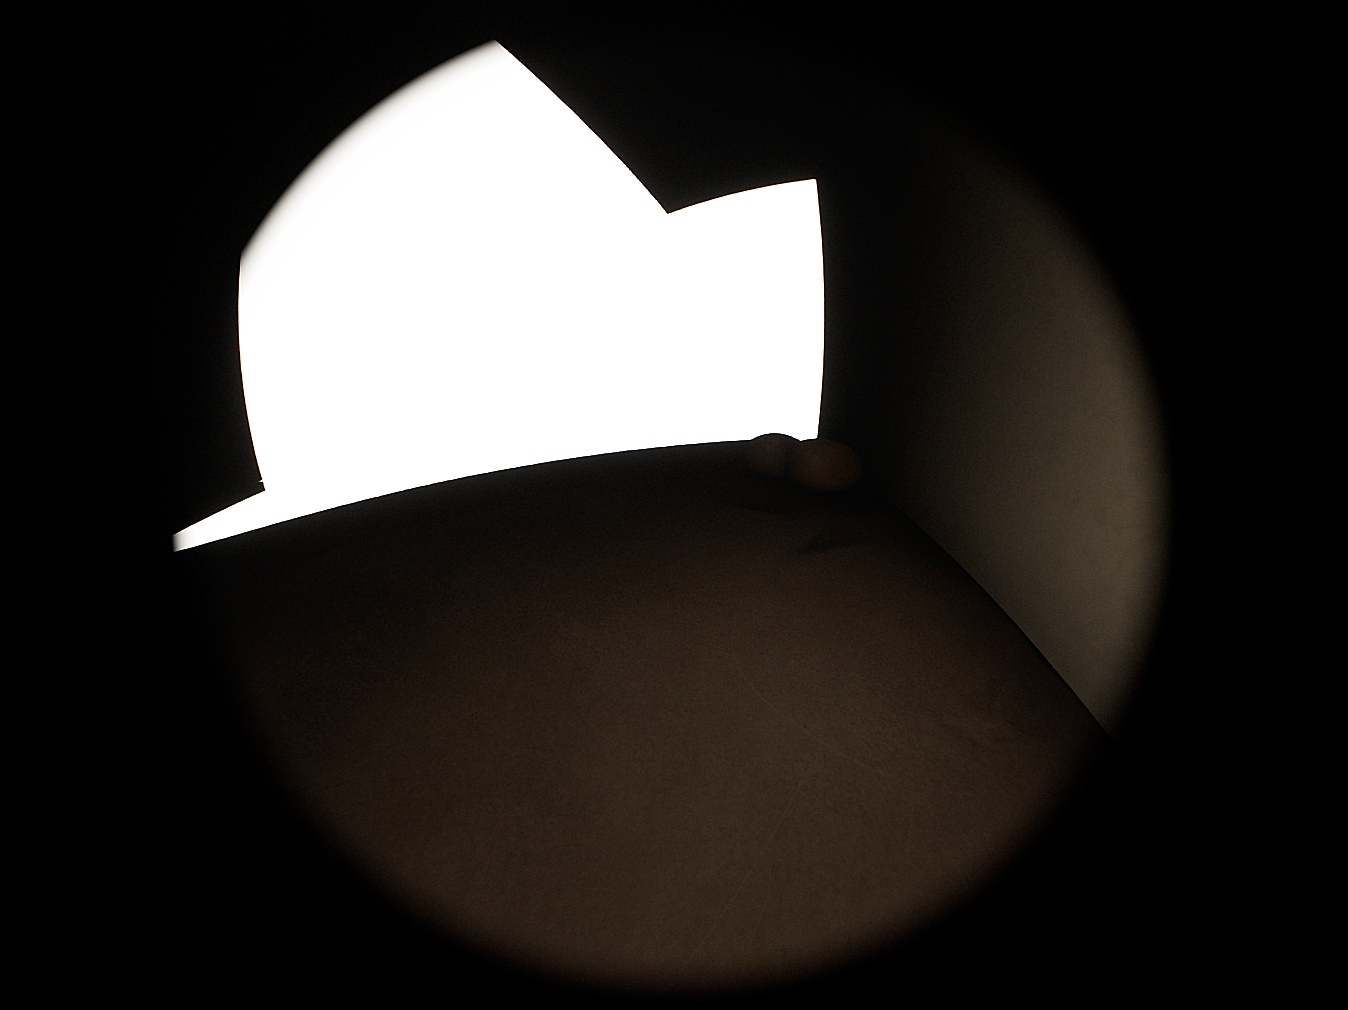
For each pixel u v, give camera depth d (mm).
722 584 102
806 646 68
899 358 217
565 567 109
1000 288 56
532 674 55
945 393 129
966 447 106
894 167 109
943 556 116
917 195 95
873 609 81
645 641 71
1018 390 60
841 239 506
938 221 85
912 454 188
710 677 59
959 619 66
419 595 74
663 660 65
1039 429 51
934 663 51
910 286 160
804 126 862
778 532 156
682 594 95
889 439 255
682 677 59
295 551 75
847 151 231
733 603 90
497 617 73
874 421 325
